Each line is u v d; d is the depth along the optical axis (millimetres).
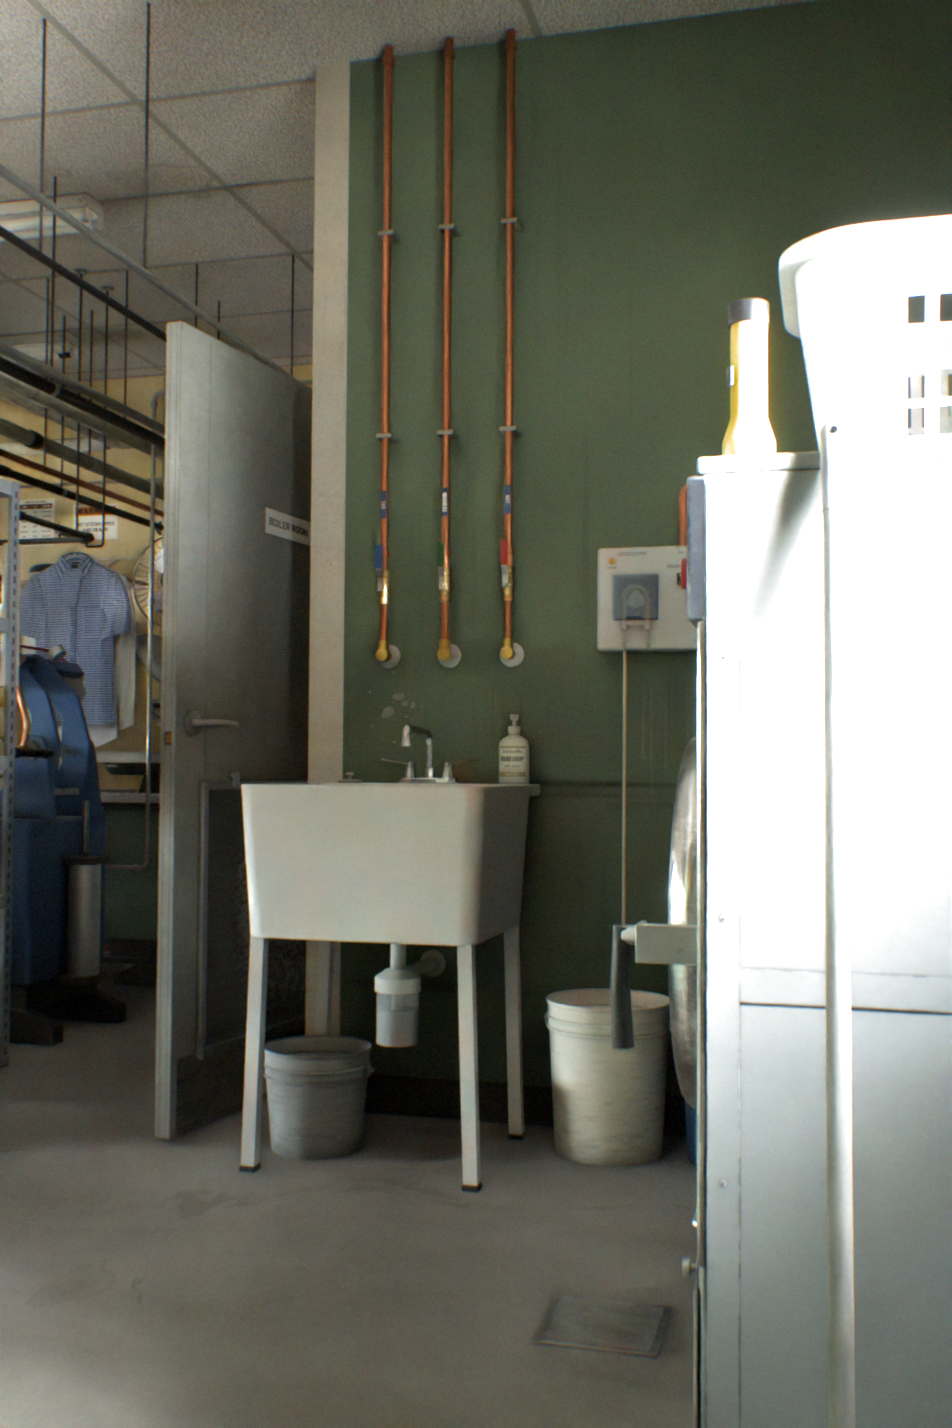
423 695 3680
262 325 6074
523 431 3637
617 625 3462
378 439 3688
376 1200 2925
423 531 3697
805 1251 1438
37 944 4599
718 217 3526
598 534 3575
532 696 3604
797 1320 1438
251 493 3721
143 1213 2830
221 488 3586
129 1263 2544
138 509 6868
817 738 1455
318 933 3092
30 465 5363
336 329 3783
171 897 3376
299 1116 3221
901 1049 1421
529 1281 2468
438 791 3013
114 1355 2146
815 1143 1440
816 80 3476
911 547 1438
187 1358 2137
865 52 3447
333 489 3768
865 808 1440
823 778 1452
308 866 3095
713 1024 1470
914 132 3410
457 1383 2056
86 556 5488
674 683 3510
